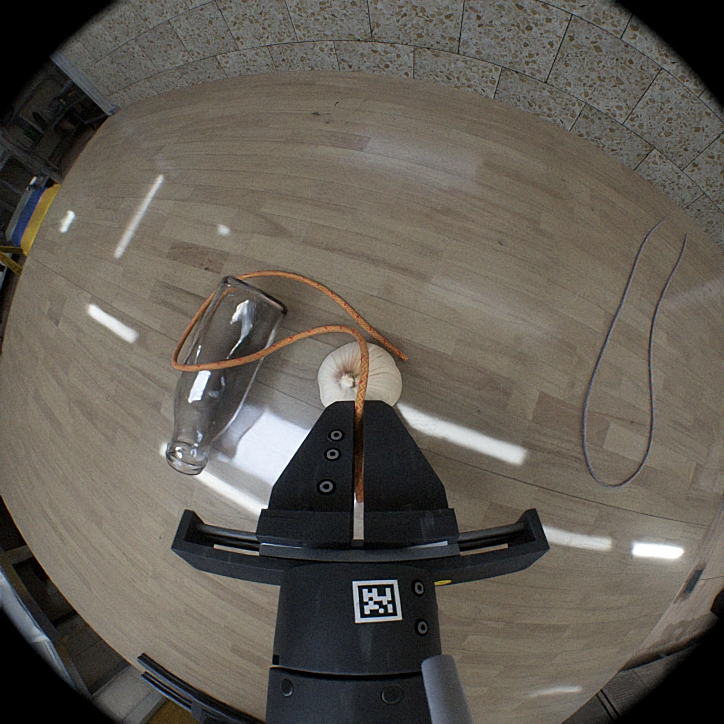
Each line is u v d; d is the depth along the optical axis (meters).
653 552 0.173
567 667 0.163
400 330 0.230
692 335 0.195
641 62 0.081
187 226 0.264
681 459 0.183
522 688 0.167
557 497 0.202
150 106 0.326
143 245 0.270
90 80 0.227
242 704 0.194
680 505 0.175
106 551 0.237
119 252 0.276
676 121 0.110
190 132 0.289
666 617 0.677
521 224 0.229
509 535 0.099
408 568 0.077
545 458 0.207
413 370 0.226
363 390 0.159
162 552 0.230
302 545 0.093
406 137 0.250
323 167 0.254
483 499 0.209
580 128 0.220
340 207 0.247
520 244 0.227
